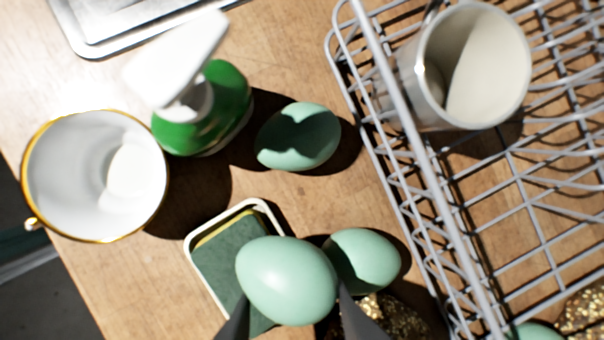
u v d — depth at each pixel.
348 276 0.246
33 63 0.263
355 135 0.303
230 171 0.287
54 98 0.266
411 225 0.313
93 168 0.258
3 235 0.422
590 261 0.343
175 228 0.282
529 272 0.333
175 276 0.283
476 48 0.230
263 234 0.257
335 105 0.299
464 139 0.293
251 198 0.276
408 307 0.300
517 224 0.329
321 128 0.239
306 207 0.298
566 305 0.334
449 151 0.317
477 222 0.323
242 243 0.255
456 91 0.267
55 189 0.227
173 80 0.122
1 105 0.261
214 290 0.253
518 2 0.323
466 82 0.254
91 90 0.270
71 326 1.116
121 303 0.277
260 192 0.292
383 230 0.309
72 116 0.215
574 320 0.320
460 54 0.246
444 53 0.258
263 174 0.292
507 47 0.207
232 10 0.284
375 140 0.306
